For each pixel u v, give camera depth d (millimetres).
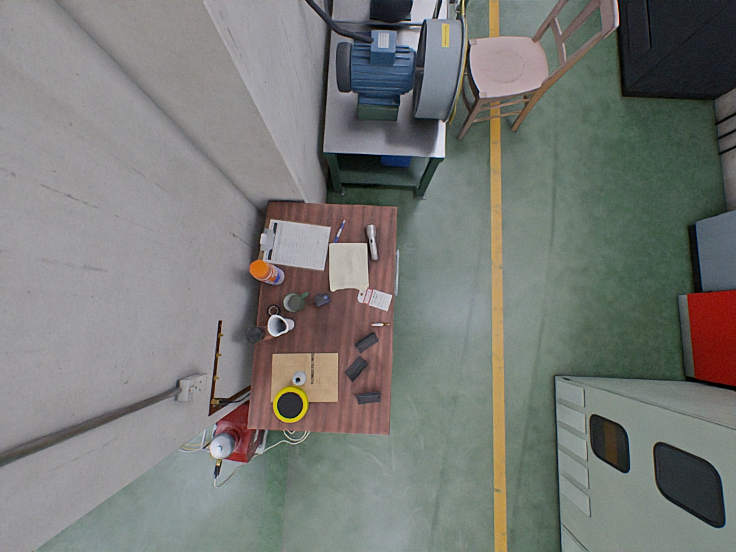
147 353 875
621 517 1548
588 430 1794
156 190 882
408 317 2204
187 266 1051
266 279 1283
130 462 830
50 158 588
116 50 688
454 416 2115
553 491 2055
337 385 1413
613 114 2427
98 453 727
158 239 899
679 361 2174
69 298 638
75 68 629
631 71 2333
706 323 2013
